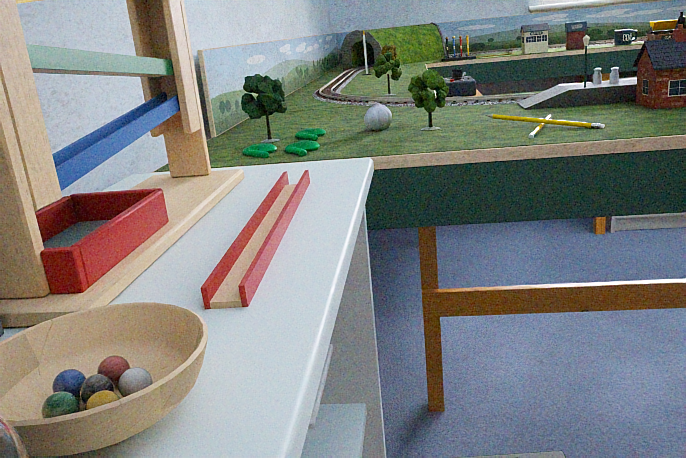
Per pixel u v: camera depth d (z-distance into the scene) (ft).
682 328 6.660
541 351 6.481
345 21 10.602
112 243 1.511
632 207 2.842
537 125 3.272
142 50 2.224
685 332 6.575
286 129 3.990
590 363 6.176
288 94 6.317
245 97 3.495
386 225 2.995
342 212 1.952
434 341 5.430
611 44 9.120
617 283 5.036
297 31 7.530
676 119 3.068
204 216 2.060
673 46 3.393
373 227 3.005
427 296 5.217
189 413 0.967
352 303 2.861
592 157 2.791
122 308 1.100
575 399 5.633
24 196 1.311
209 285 1.340
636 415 5.334
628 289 5.011
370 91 5.836
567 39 8.900
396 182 2.923
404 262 9.263
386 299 8.072
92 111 2.663
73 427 0.784
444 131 3.364
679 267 8.168
